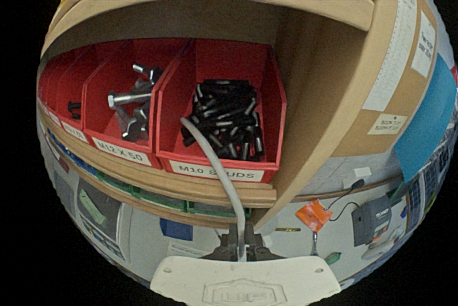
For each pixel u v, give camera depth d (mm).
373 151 426
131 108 211
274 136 159
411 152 330
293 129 133
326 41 88
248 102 240
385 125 352
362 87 65
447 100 157
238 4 205
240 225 130
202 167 146
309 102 109
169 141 163
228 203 148
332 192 610
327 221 544
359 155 431
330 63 84
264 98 233
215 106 212
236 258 102
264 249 98
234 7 207
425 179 884
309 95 110
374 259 252
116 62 190
